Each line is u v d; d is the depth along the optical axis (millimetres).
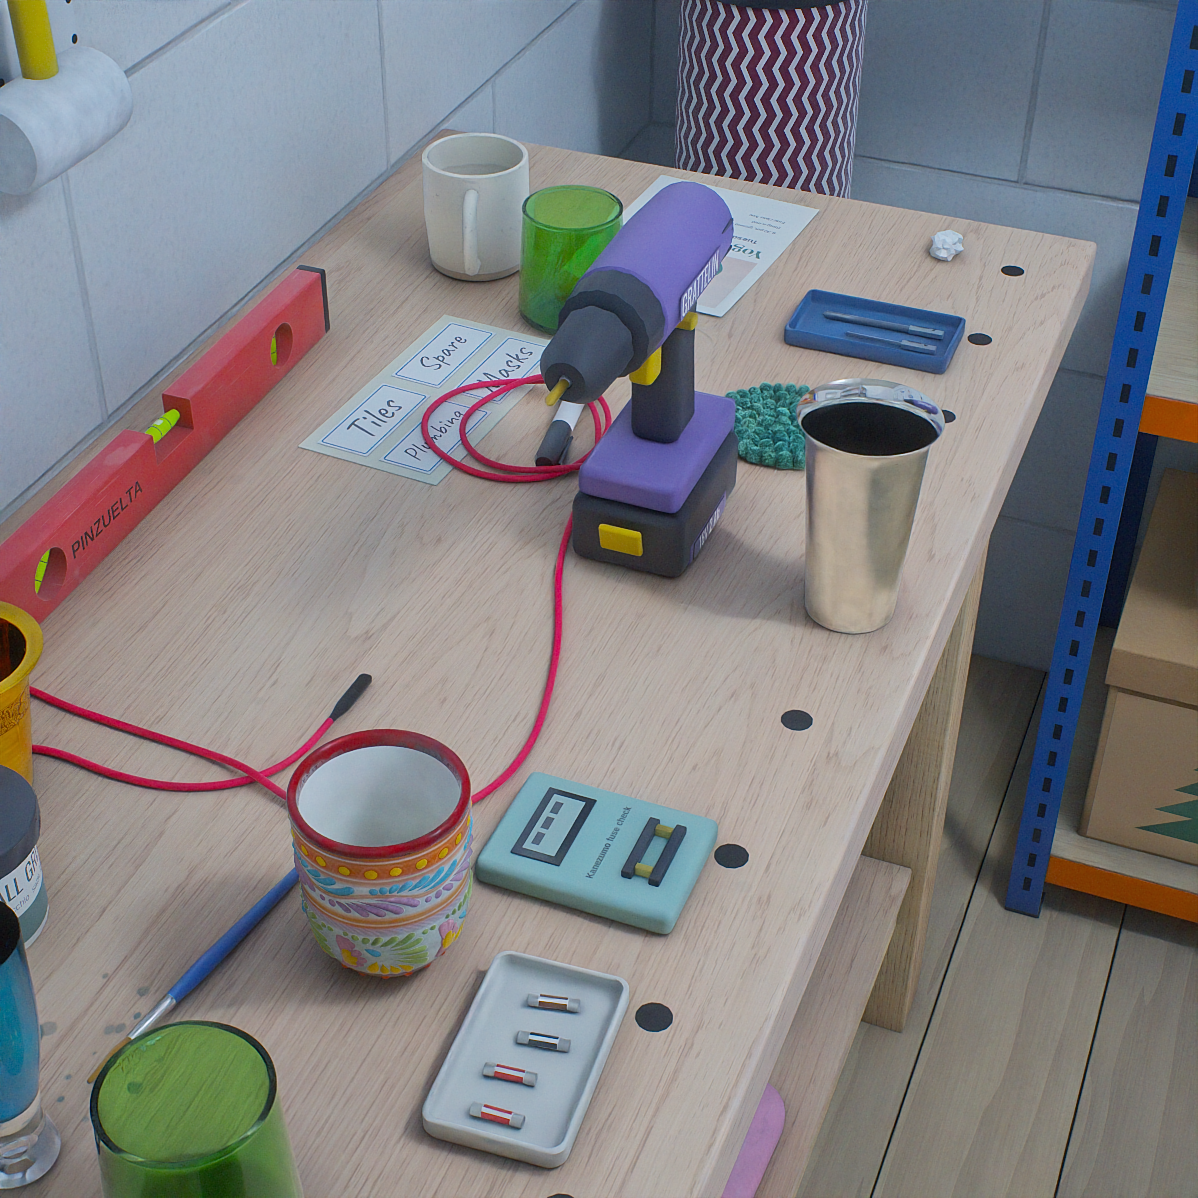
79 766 1097
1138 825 2166
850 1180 1955
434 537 1277
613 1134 901
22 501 1309
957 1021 2120
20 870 962
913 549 1271
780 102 1967
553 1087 917
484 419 1391
